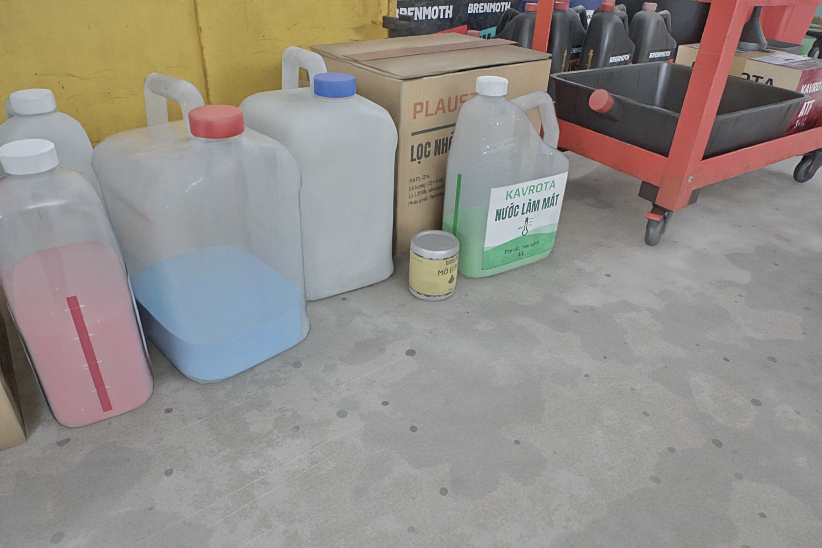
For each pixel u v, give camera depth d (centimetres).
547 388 70.9
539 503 56.6
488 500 56.6
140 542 51.0
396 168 89.0
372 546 51.8
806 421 67.9
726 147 104.9
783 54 133.7
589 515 55.6
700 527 55.0
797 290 93.9
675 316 85.7
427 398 68.5
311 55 77.2
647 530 54.5
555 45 180.2
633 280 94.2
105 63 117.6
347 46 98.1
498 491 57.6
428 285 84.7
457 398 68.7
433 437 63.3
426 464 60.1
